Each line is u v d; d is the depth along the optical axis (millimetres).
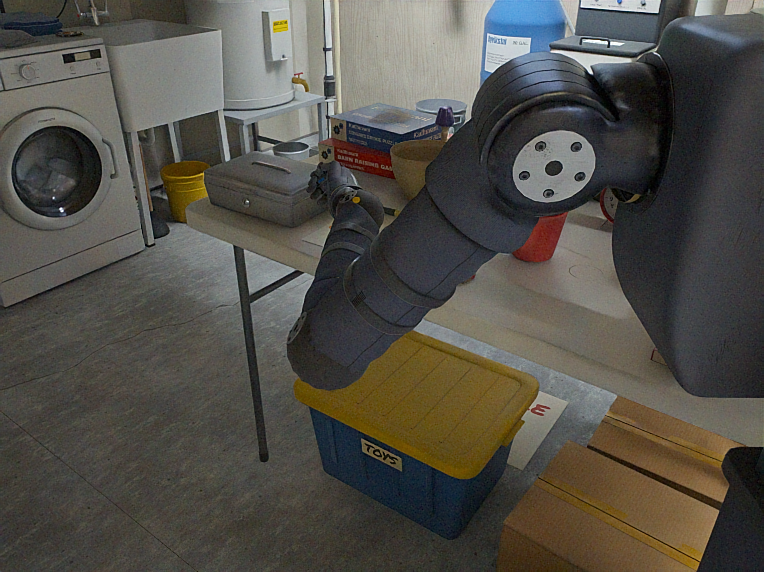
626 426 1616
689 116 436
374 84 4101
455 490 1415
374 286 600
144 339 2264
